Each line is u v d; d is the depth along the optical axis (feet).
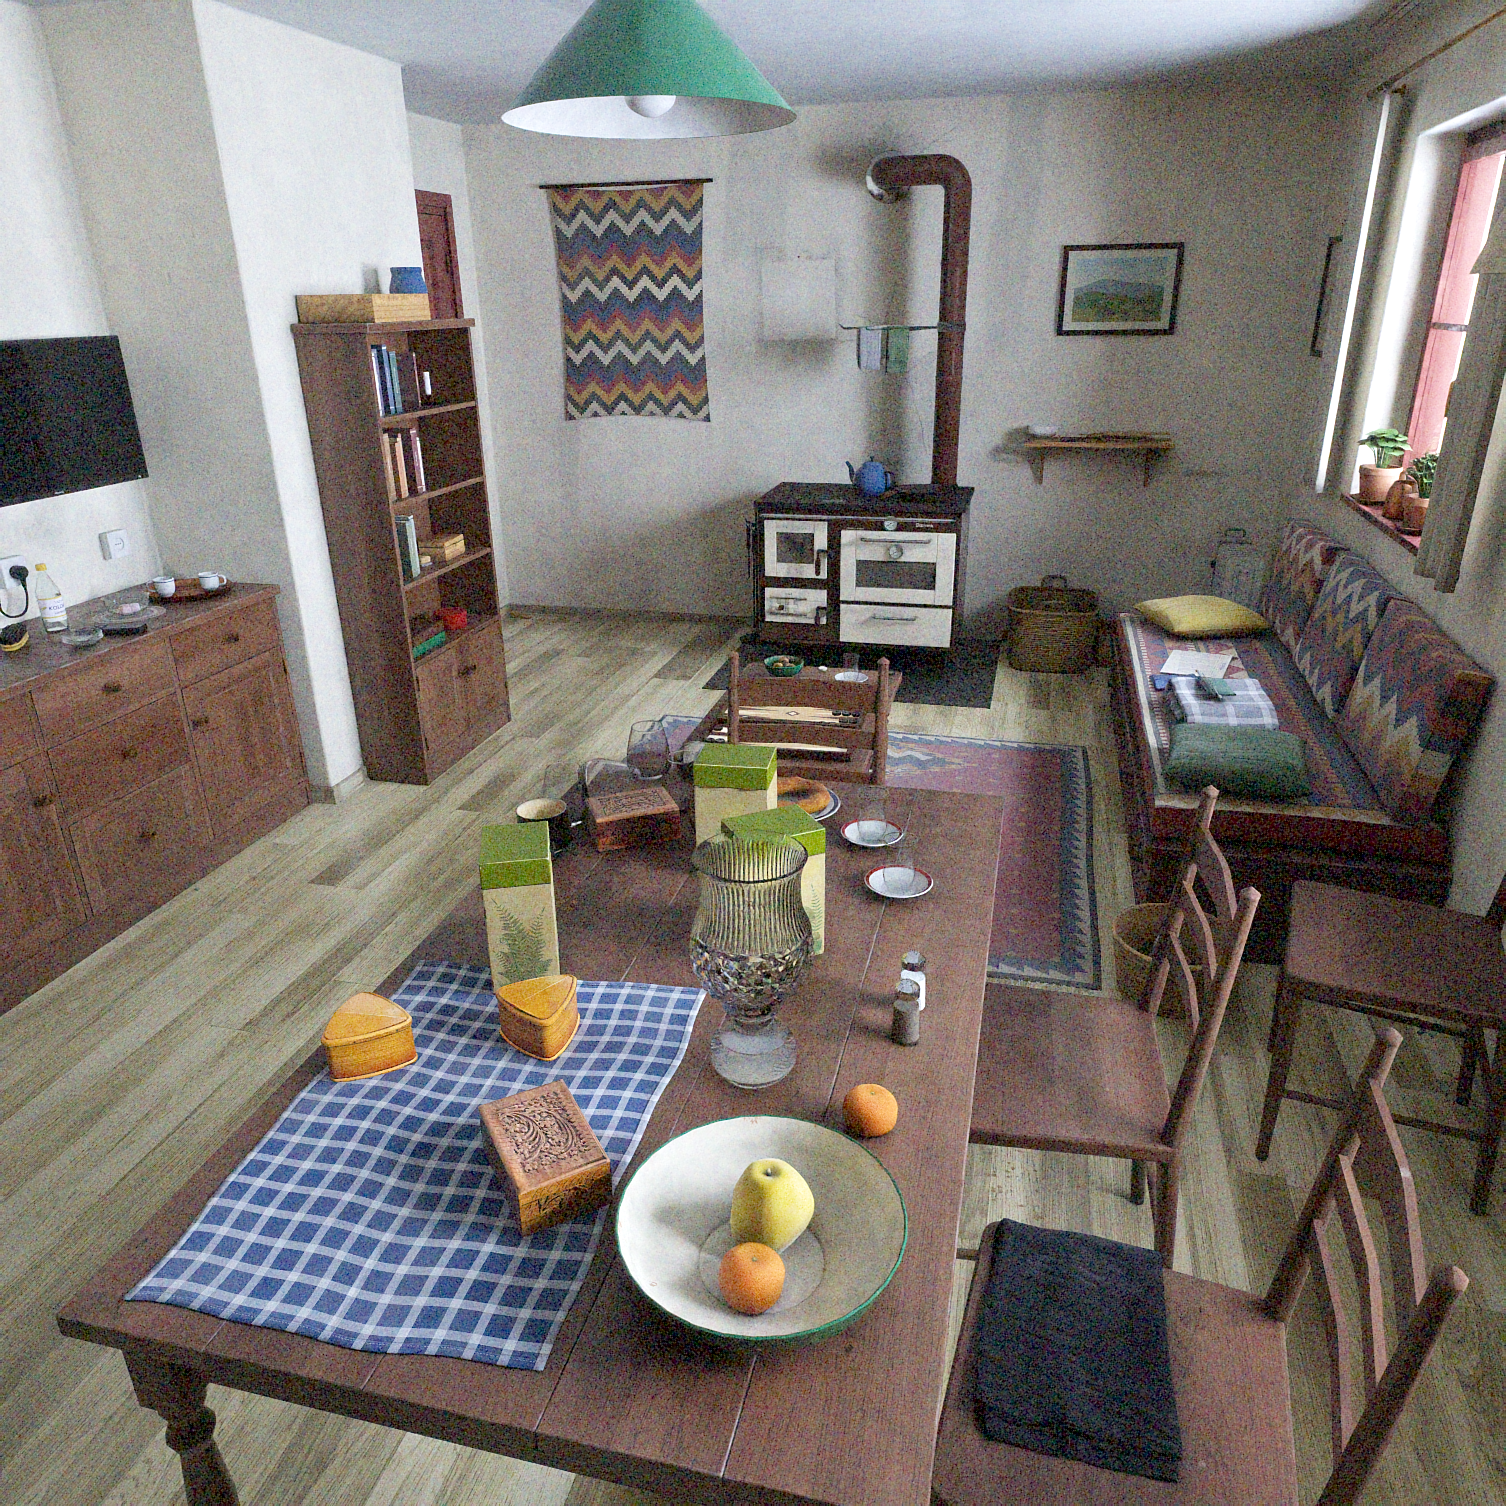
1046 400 17.227
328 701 12.873
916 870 6.107
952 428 16.761
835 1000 5.096
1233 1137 7.723
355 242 12.660
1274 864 9.288
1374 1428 3.304
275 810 12.469
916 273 16.999
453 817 12.692
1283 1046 7.133
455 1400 3.271
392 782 13.642
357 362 11.685
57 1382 6.100
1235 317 16.179
